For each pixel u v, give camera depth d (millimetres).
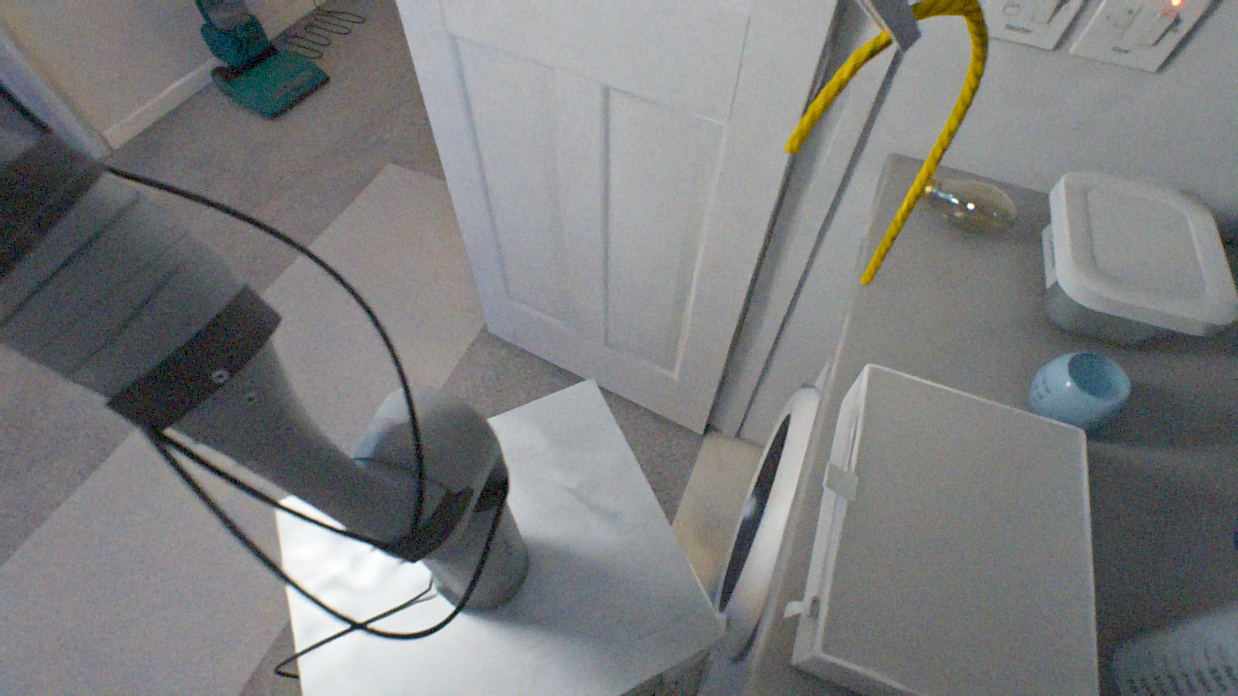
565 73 900
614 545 678
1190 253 586
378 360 1668
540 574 659
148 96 2215
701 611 640
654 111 882
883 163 813
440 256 1889
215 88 2375
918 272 676
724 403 1460
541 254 1298
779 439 1103
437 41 979
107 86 2081
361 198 2034
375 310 1765
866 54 334
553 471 726
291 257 1883
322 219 1979
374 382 1628
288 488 346
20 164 243
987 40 354
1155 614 477
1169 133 652
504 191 1196
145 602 1308
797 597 479
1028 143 718
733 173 885
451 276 1843
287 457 325
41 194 247
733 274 1046
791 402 979
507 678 602
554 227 1207
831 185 858
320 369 1648
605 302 1318
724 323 1160
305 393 1605
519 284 1440
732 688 838
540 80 941
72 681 1222
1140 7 574
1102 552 504
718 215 961
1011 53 654
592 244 1179
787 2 674
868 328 631
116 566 1349
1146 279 566
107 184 273
